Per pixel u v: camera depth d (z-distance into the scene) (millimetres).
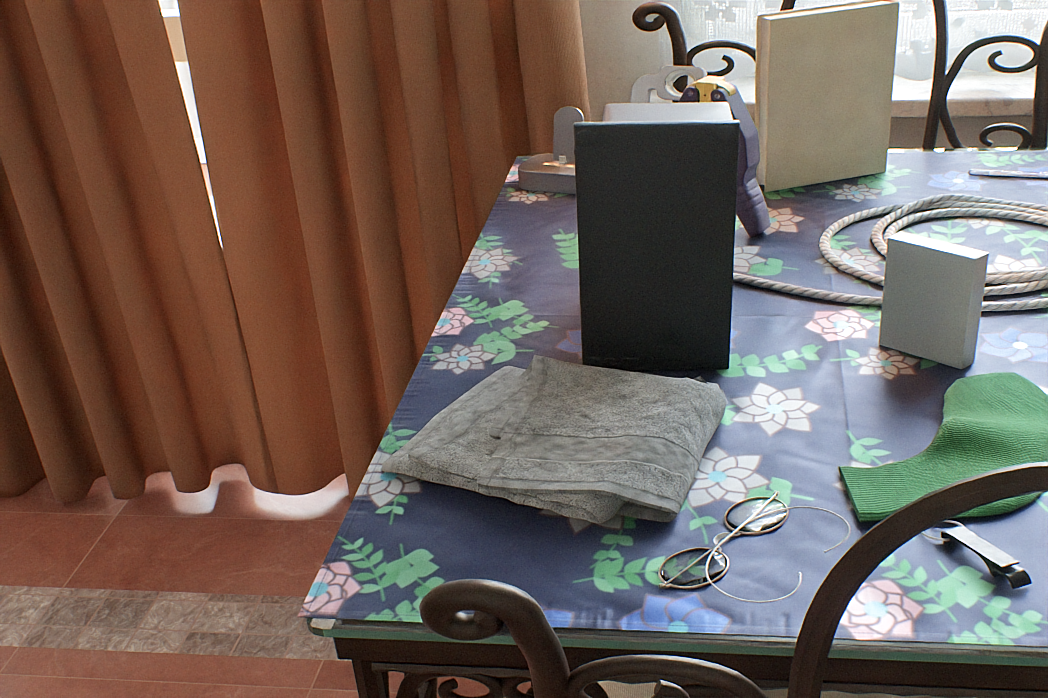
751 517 871
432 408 1032
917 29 1805
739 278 1200
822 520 871
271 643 1860
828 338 1099
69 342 1998
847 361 1062
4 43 1758
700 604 801
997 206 1314
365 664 842
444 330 1153
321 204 1812
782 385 1034
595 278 1020
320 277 1878
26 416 2085
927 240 1017
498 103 1724
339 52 1674
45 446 2111
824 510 876
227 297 1959
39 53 1824
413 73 1681
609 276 1018
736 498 899
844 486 905
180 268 2035
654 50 1796
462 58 1679
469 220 1902
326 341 1943
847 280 1198
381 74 1768
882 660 778
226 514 2155
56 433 2102
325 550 2051
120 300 1972
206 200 1874
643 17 1486
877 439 956
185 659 1840
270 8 1664
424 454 933
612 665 579
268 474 2142
